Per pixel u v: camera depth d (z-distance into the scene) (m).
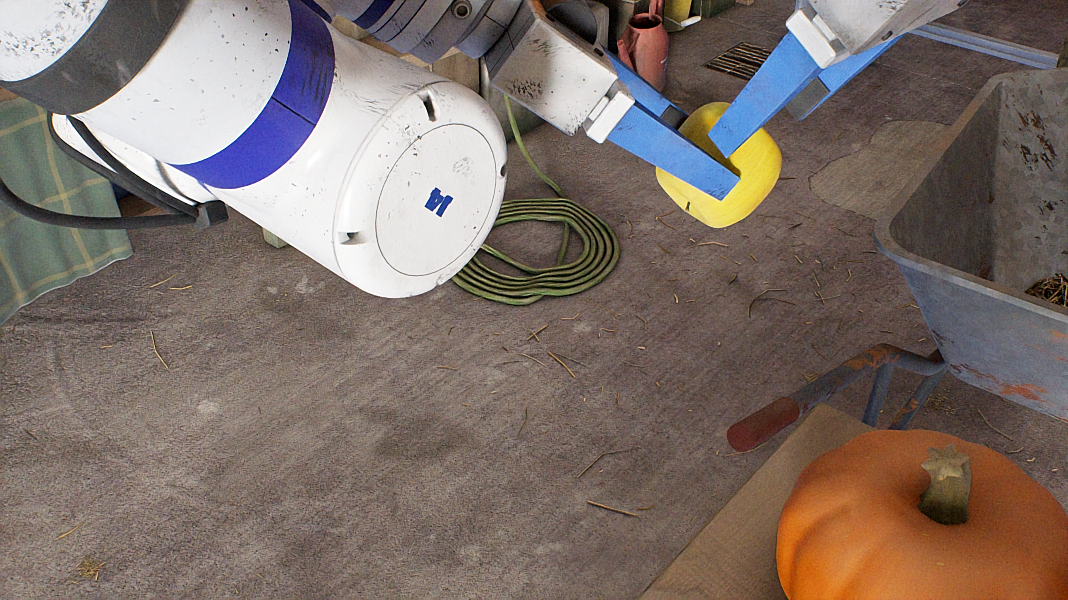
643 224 2.720
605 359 2.259
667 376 2.213
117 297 2.442
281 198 0.421
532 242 2.646
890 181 2.914
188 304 2.420
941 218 1.744
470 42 0.580
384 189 0.407
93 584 1.758
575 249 2.620
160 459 2.003
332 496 1.926
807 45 0.526
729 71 3.549
